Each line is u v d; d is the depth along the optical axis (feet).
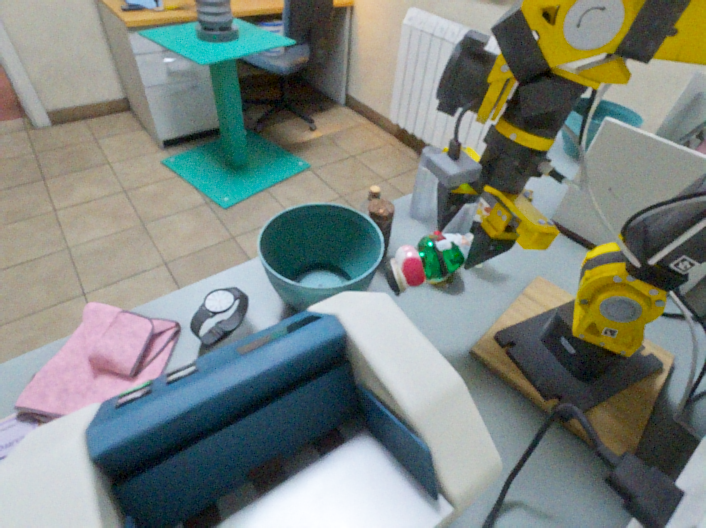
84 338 1.560
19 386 1.471
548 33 0.967
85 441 0.745
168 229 6.469
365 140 9.141
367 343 0.932
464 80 1.162
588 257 1.462
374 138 9.243
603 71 1.032
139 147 8.214
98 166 7.612
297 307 1.638
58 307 5.221
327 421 1.010
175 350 1.626
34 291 5.379
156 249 6.120
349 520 0.805
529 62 1.016
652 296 1.269
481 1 6.446
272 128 9.232
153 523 0.825
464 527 1.251
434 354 0.924
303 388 0.951
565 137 3.017
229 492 0.904
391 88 8.872
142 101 7.861
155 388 0.890
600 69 1.033
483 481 0.838
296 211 1.825
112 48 8.311
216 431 0.863
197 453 0.844
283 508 0.859
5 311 5.117
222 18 6.010
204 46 5.991
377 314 0.996
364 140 9.138
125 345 1.527
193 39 6.187
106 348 1.493
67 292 5.408
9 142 7.991
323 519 0.818
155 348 1.600
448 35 6.745
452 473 0.813
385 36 8.424
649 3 0.873
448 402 0.855
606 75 1.033
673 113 2.796
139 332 1.586
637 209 1.991
